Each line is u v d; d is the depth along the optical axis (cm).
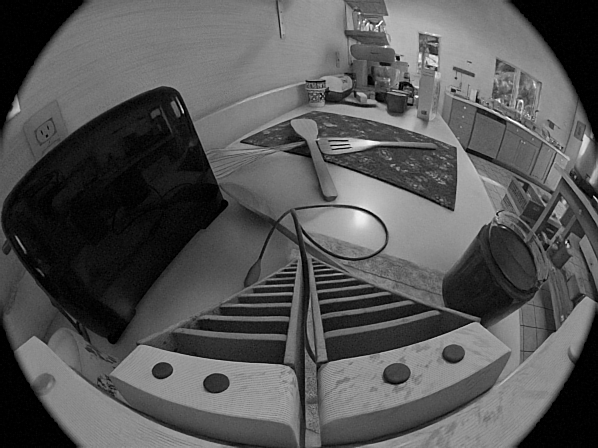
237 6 30.1
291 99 67.8
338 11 79.0
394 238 23.1
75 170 8.9
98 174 11.2
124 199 14.3
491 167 219.5
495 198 164.2
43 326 11.0
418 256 20.8
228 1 27.0
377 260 20.7
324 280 8.2
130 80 20.9
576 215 38.0
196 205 23.2
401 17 178.7
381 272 19.6
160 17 17.4
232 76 42.5
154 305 18.5
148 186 16.5
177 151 18.6
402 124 55.8
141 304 18.5
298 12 51.1
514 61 108.1
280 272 9.3
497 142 199.1
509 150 191.7
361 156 37.7
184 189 20.9
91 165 10.3
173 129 17.3
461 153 41.1
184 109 18.0
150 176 16.4
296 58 63.9
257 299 6.5
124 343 14.6
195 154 21.1
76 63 9.5
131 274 16.0
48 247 7.3
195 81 33.9
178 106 17.0
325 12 67.3
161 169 17.4
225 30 32.5
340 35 93.4
